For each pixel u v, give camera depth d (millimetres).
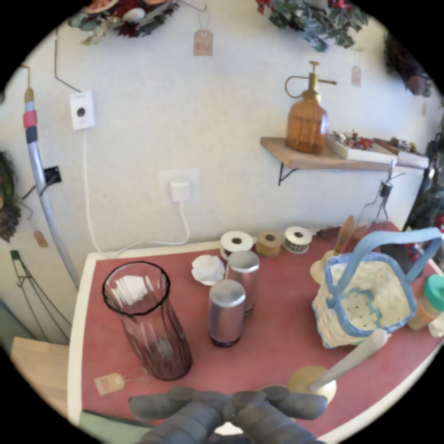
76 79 295
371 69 384
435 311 254
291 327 368
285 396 85
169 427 59
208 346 338
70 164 390
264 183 525
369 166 391
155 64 325
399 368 251
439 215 366
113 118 365
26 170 358
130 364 294
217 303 268
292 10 237
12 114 275
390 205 695
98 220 481
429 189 366
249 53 345
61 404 338
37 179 330
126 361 297
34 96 278
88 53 272
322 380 129
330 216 640
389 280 345
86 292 402
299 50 350
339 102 434
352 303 392
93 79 308
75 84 301
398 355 276
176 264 492
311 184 556
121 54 295
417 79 310
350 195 611
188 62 337
